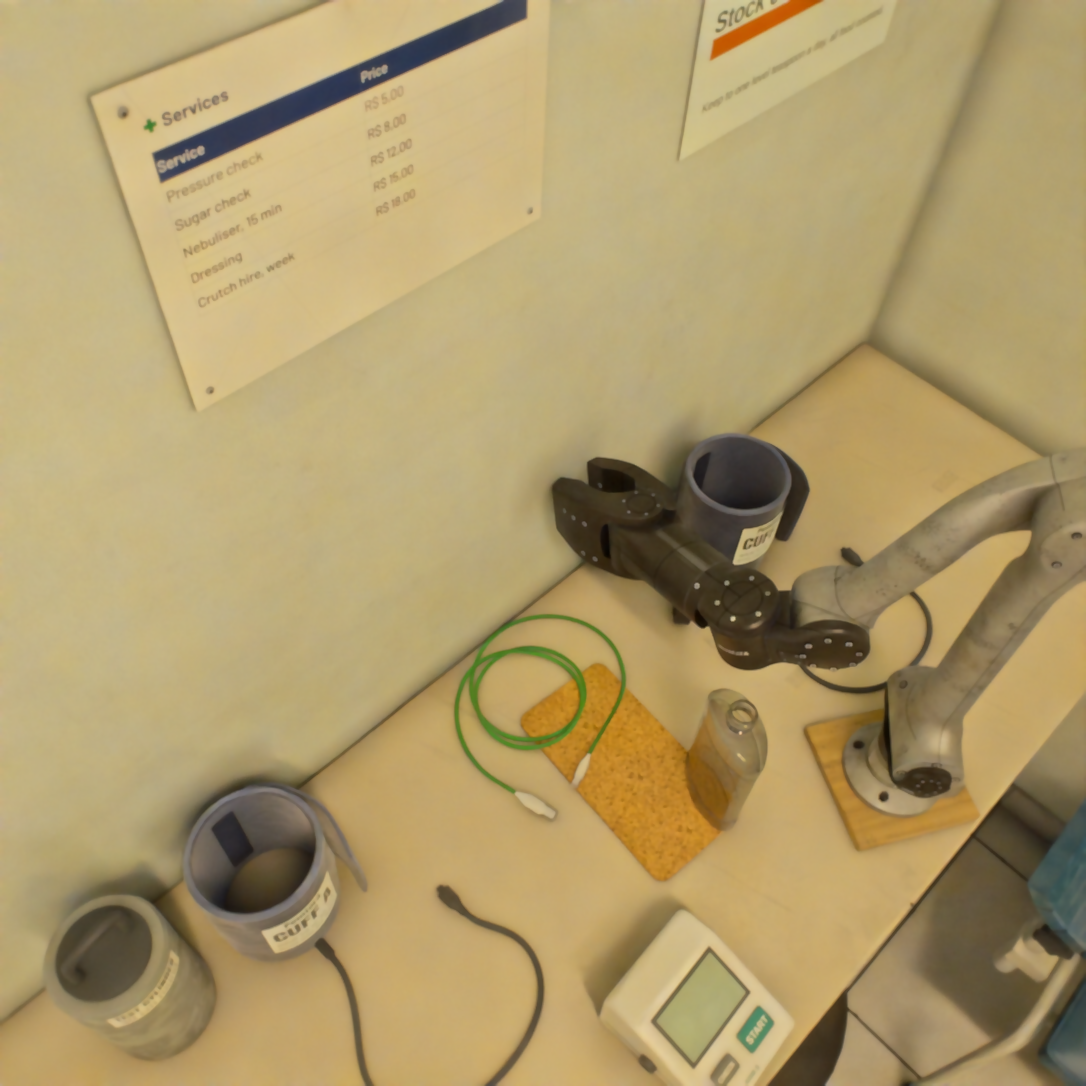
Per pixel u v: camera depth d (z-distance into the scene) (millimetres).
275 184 580
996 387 1424
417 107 620
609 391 1040
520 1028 959
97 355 570
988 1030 1688
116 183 515
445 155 662
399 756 1111
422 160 650
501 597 1162
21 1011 949
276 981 973
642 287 957
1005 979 1736
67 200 502
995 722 1166
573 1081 935
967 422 1436
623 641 1206
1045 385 1366
